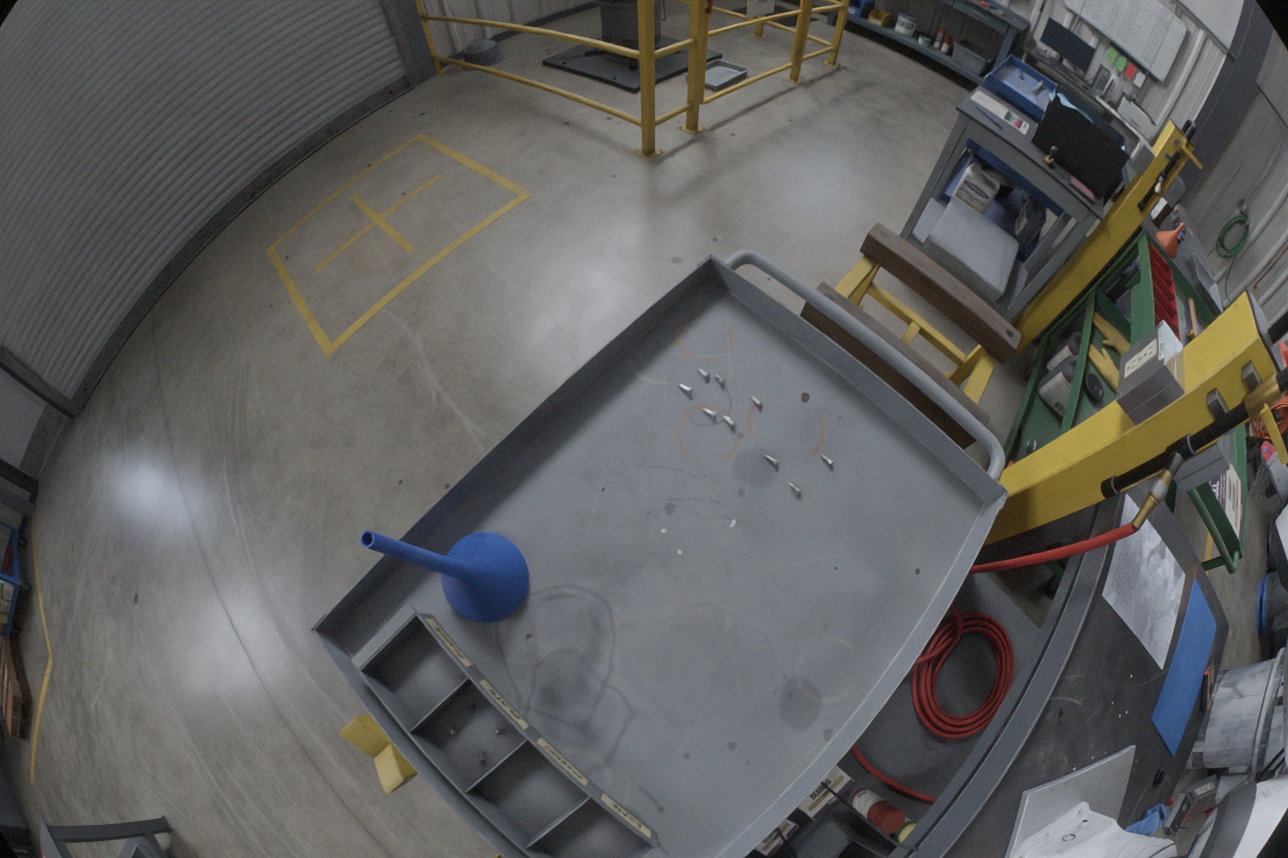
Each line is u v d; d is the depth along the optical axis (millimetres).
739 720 500
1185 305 728
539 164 2121
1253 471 1212
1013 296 1482
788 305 1719
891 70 2736
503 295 1776
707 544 591
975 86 2820
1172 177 579
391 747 667
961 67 2586
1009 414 1514
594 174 2064
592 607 563
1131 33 1115
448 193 2071
